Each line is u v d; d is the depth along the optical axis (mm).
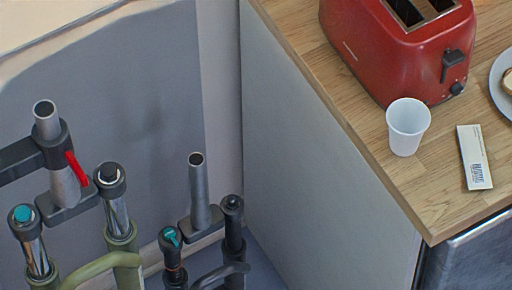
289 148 2514
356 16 2079
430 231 2054
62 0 2142
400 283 2289
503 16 2267
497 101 2158
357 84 2196
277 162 2629
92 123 2464
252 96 2577
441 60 2031
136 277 2068
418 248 2175
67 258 2814
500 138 2140
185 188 2852
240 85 2645
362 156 2171
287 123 2454
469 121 2157
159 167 2723
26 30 2152
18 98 2281
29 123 2356
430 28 2019
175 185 2818
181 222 2407
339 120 2190
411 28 2018
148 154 2659
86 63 2307
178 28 2374
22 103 2298
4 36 2134
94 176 1825
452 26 2021
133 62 2381
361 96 2184
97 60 2318
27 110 2322
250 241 3079
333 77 2204
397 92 2096
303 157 2460
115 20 2256
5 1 2069
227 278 2654
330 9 2162
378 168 2128
